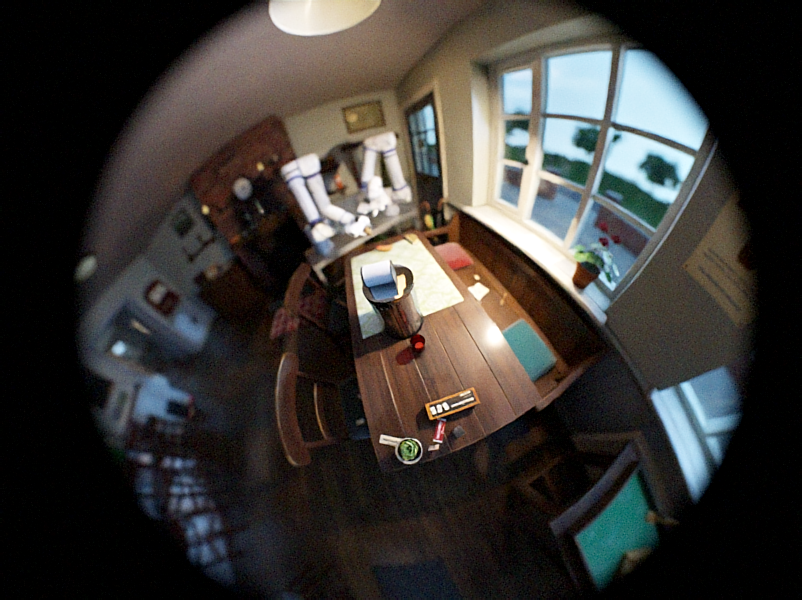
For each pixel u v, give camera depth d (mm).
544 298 857
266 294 2511
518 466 759
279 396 510
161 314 1022
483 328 743
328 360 1545
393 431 525
